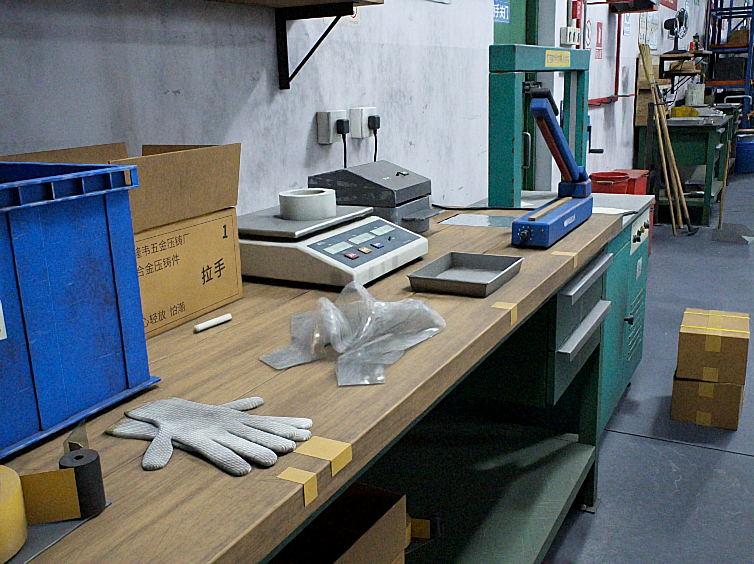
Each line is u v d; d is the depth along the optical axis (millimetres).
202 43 1642
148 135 1528
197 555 615
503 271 1362
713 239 5588
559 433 2229
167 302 1180
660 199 6246
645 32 6293
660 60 7006
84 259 855
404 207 1778
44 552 626
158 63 1534
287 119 1944
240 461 751
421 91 2625
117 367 913
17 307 785
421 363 1015
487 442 2189
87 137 1396
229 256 1312
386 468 2062
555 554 1995
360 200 1772
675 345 3485
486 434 2239
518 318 1283
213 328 1193
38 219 794
